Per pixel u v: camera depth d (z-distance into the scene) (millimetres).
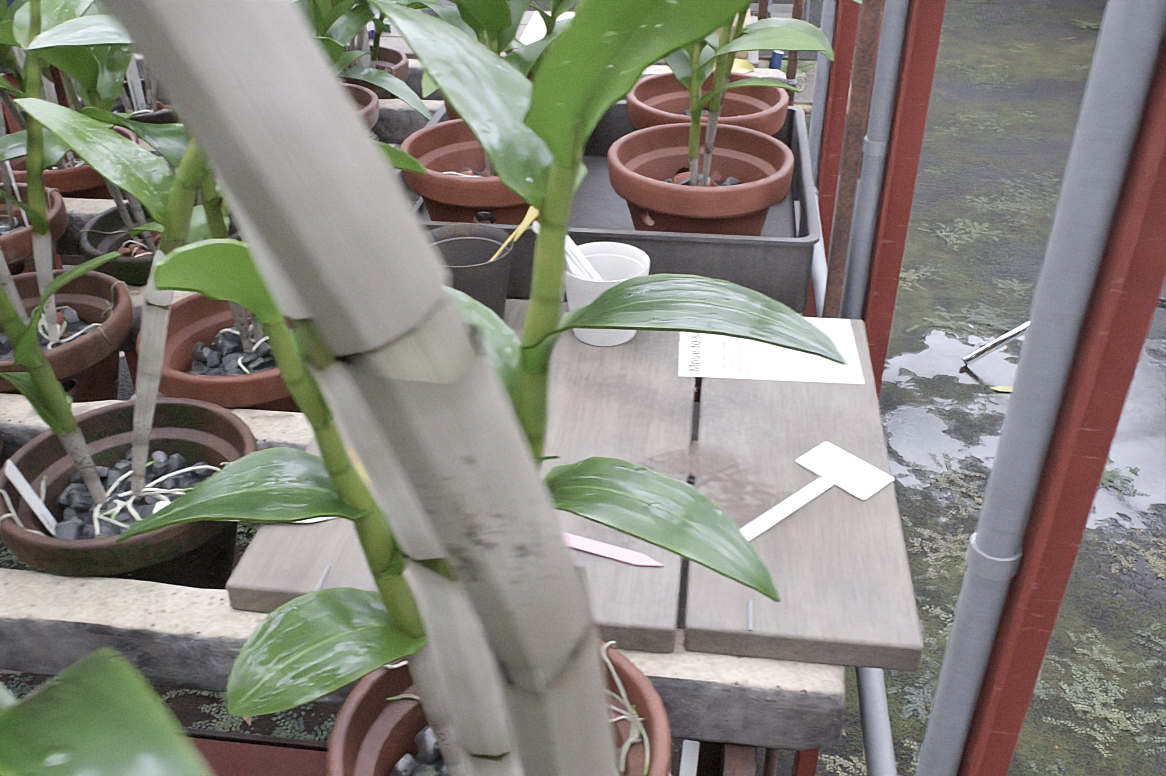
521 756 214
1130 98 366
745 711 633
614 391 843
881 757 731
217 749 1159
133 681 156
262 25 132
